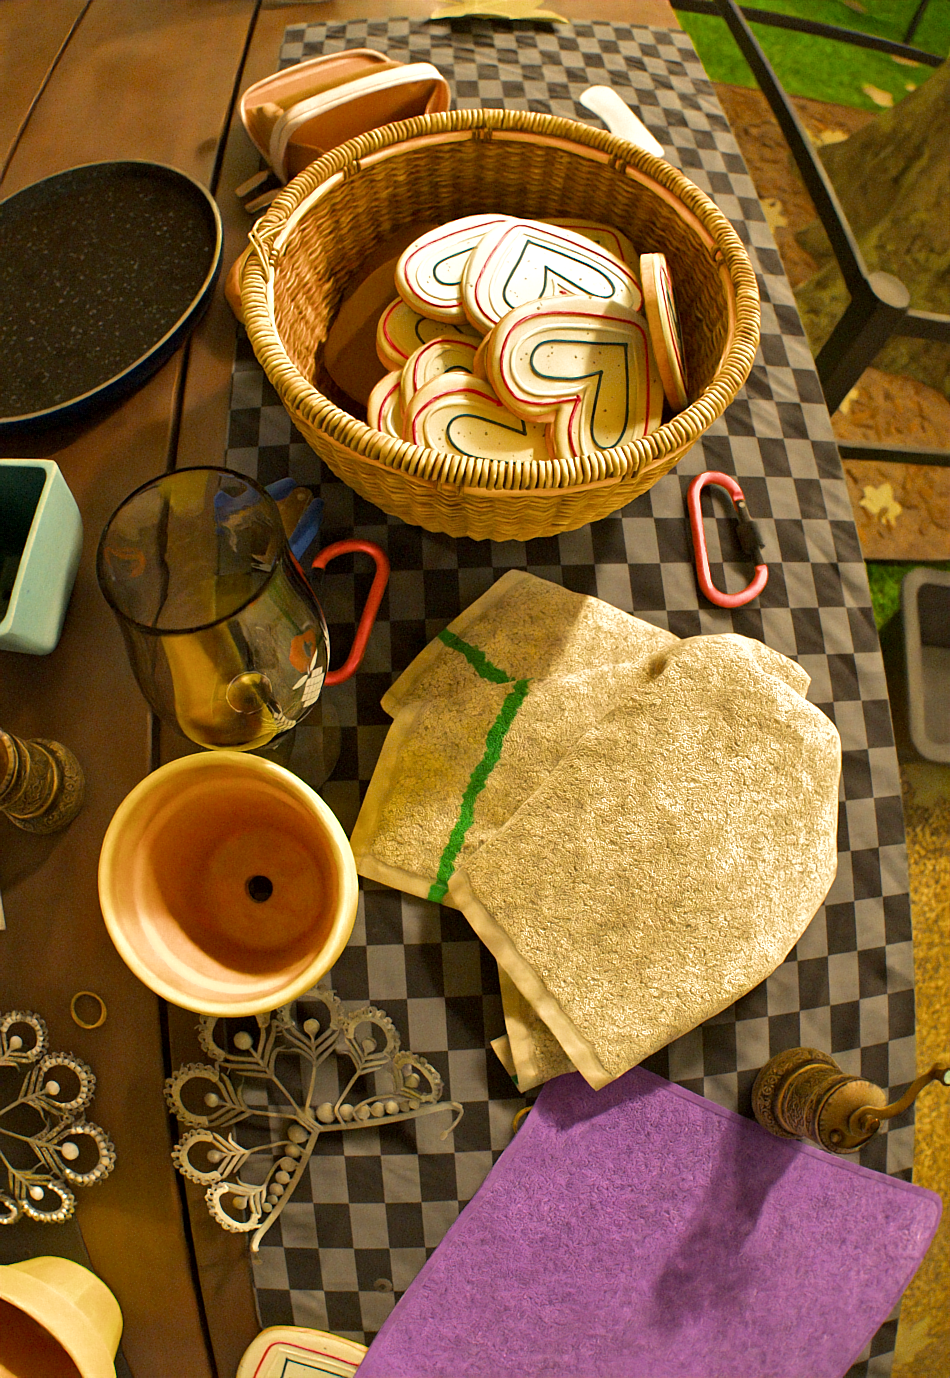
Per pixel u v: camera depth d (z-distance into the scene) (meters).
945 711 1.247
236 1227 0.345
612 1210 0.379
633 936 0.381
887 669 1.173
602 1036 0.375
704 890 0.376
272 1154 0.382
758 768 0.383
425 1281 0.366
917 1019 1.133
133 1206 0.370
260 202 0.514
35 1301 0.276
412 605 0.452
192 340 0.491
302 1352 0.345
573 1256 0.372
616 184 0.408
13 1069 0.382
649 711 0.387
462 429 0.366
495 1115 0.392
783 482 0.480
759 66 0.870
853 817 0.435
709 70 1.636
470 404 0.364
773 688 0.381
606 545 0.465
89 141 0.541
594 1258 0.371
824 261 1.424
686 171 0.544
